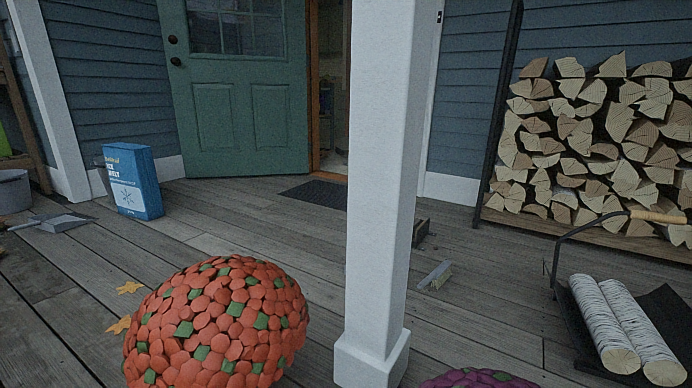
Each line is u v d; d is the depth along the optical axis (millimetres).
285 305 636
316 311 1097
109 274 1281
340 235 1670
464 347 959
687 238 1296
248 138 2569
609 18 1524
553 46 1666
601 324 905
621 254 1545
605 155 1360
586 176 1462
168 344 520
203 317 547
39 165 2093
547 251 1555
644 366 803
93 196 2109
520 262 1448
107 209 1937
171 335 533
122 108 2164
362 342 755
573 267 1418
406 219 663
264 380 554
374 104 562
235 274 640
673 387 797
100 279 1247
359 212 649
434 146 2170
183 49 2249
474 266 1405
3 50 1857
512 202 1625
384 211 615
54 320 1027
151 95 2308
